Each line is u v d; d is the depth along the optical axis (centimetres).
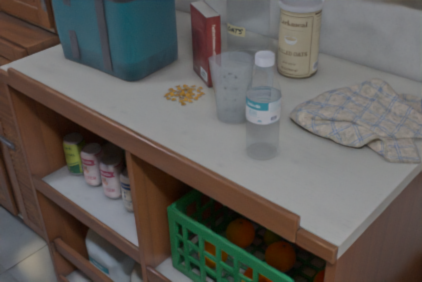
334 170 99.4
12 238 214.2
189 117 117.0
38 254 206.3
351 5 130.9
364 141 101.5
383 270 109.3
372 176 97.5
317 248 84.7
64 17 134.9
